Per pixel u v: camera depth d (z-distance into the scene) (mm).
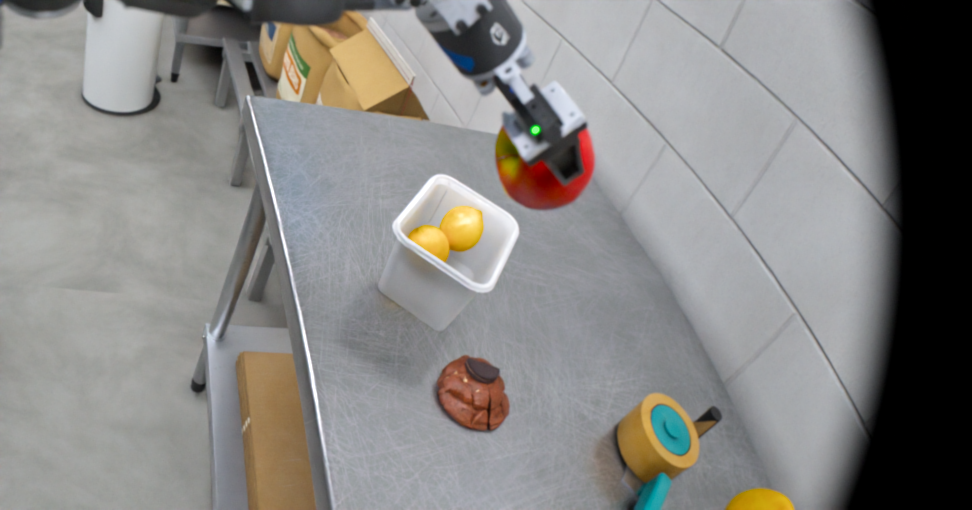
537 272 759
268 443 1125
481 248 731
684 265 737
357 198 849
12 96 2551
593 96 996
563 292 732
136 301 1778
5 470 1358
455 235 698
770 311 543
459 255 774
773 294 541
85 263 1875
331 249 765
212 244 1977
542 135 285
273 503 1030
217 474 1134
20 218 2001
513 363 636
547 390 605
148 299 1787
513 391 605
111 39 2273
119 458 1405
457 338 663
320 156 919
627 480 501
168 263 1900
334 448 553
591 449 541
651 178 831
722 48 646
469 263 752
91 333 1681
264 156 906
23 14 307
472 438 559
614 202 931
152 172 2233
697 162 717
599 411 579
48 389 1536
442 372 619
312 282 719
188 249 1952
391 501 509
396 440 559
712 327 658
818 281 459
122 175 2207
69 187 2135
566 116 286
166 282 1841
